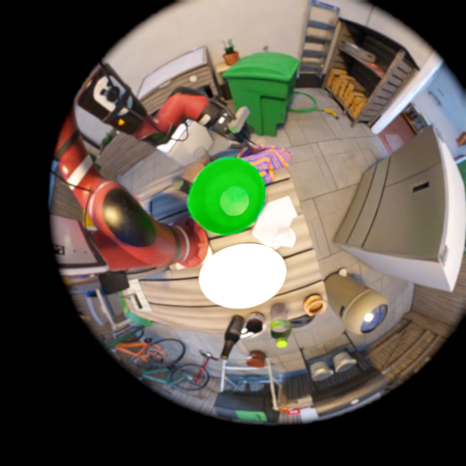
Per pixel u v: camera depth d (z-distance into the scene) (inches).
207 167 16.06
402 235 17.02
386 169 33.30
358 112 48.55
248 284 17.15
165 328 35.08
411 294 38.90
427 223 11.87
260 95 32.55
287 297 17.08
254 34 24.19
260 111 39.74
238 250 17.55
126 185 50.06
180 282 16.99
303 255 18.35
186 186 17.45
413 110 55.83
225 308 16.46
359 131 56.86
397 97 30.04
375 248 22.92
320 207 48.88
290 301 16.93
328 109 59.15
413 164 20.18
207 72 26.91
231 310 16.42
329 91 63.29
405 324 27.45
